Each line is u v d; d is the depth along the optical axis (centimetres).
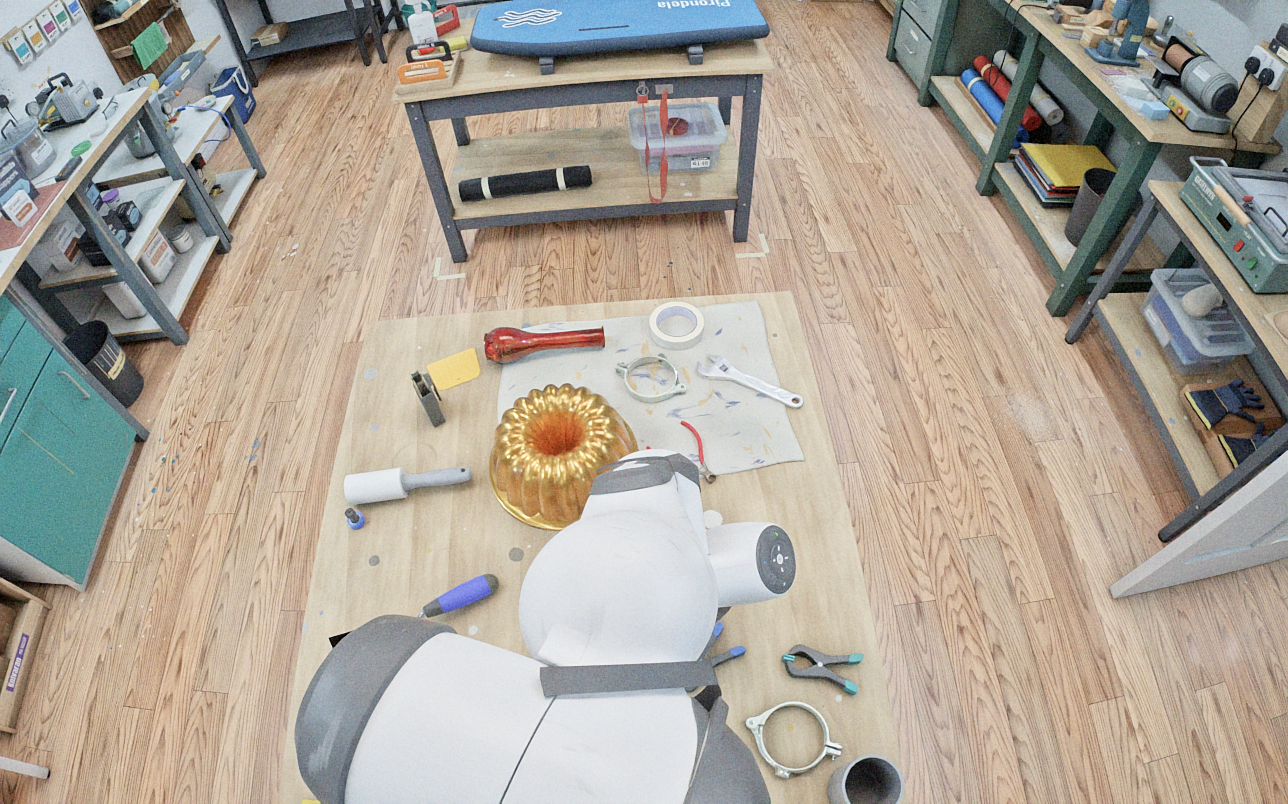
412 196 304.4
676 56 212.0
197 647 178.1
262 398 235.7
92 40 251.2
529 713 24.5
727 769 24.3
